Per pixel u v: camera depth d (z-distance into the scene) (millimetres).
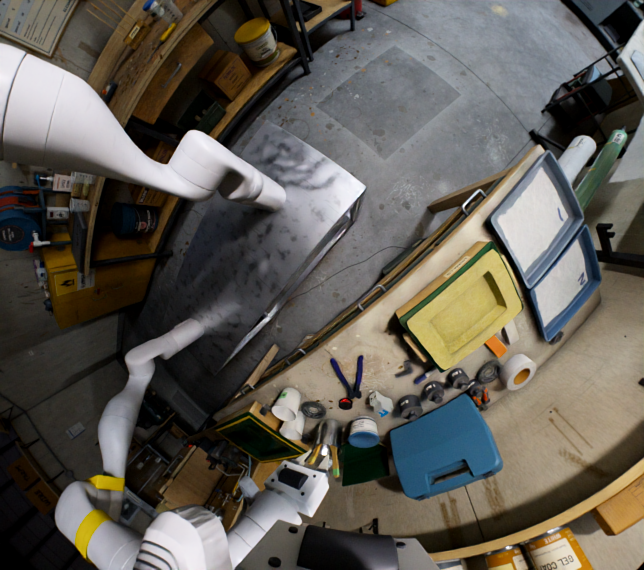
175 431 2304
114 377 2285
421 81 860
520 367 377
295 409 515
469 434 345
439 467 326
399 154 1057
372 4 667
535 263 347
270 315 1359
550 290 347
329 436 520
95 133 68
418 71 837
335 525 422
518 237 346
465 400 445
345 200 464
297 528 56
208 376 1944
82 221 598
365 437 500
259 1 491
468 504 254
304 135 1133
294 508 152
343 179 452
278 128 442
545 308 361
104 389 1977
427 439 429
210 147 186
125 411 244
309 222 495
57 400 1142
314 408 604
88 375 1857
